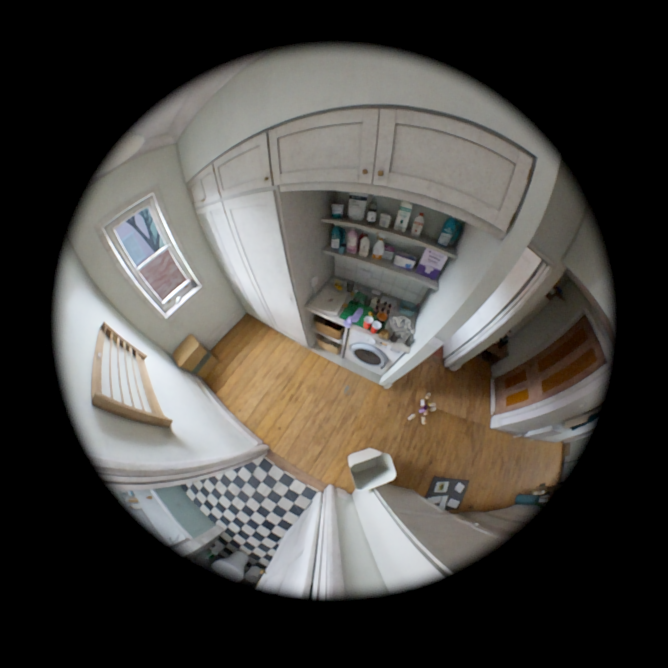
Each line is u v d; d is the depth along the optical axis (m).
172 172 0.530
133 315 0.796
